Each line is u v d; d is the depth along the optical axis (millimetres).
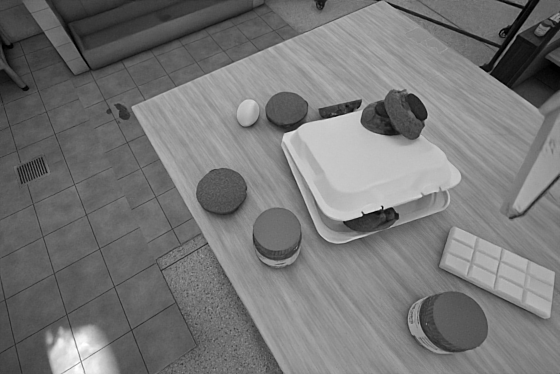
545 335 437
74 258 1359
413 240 506
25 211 1470
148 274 1326
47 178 1560
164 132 615
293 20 2208
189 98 660
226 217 526
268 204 538
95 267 1340
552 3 2323
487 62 1994
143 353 1179
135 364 1161
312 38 759
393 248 499
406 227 517
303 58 723
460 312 373
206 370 1156
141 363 1163
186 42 2082
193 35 2118
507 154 590
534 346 430
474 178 564
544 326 442
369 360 422
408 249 498
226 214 514
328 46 744
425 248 499
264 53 731
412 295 464
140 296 1282
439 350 389
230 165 577
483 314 372
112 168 1589
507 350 428
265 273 480
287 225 428
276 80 687
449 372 415
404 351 427
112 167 1592
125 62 1984
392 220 463
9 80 1904
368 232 478
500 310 453
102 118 1754
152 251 1376
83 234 1414
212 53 2026
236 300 1279
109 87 1874
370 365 419
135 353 1179
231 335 1214
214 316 1248
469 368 417
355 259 491
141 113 640
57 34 1709
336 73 698
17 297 1278
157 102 655
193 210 532
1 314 1246
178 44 2072
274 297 462
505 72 1774
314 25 2180
